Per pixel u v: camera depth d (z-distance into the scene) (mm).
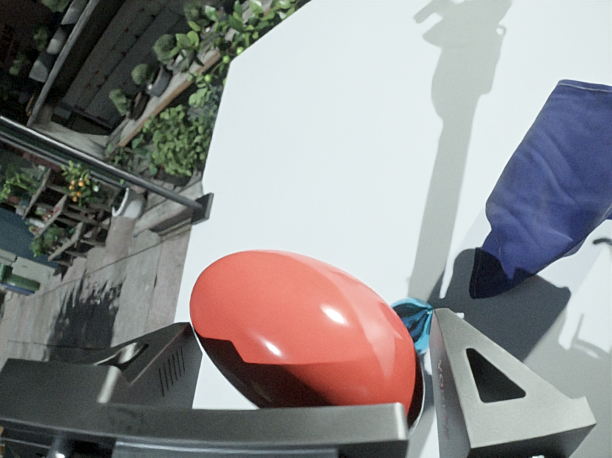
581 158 352
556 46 409
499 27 478
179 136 1799
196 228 874
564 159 361
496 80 458
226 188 838
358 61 667
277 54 892
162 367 102
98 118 2909
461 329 112
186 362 119
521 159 372
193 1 1621
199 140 1792
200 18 1644
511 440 82
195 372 125
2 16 1800
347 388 102
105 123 2970
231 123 931
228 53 1356
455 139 476
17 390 74
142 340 111
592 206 328
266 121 816
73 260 4781
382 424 66
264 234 687
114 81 2345
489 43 482
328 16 793
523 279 344
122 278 3219
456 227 437
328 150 642
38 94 2147
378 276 491
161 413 70
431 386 393
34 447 75
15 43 1993
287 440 65
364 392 103
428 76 542
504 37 468
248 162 809
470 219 428
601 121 348
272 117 804
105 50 2101
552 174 359
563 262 341
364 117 608
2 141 3263
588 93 365
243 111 908
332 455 64
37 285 6158
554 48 411
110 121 2733
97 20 1920
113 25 1933
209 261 788
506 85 446
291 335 106
